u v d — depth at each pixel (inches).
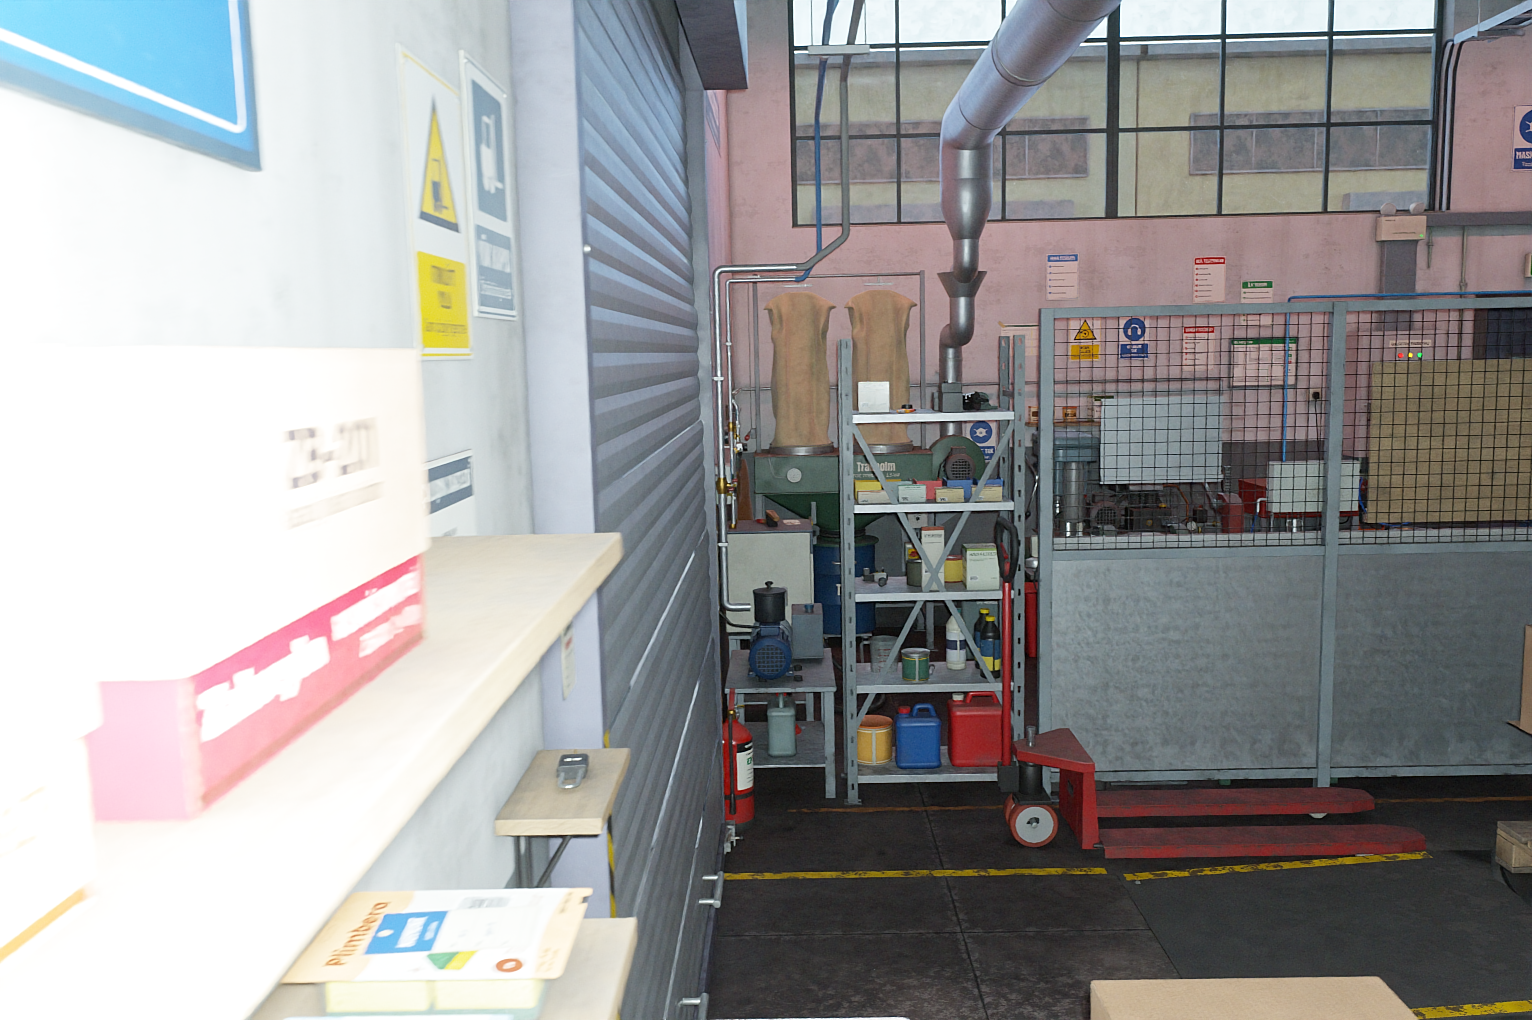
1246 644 190.66
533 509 66.75
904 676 193.67
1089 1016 131.16
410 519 20.88
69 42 23.51
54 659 10.77
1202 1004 63.27
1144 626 190.53
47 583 10.70
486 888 55.21
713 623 176.55
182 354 13.18
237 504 14.40
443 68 51.02
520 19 63.50
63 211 24.01
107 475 12.87
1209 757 193.04
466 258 53.69
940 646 296.11
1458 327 306.88
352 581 18.11
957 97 241.43
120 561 12.99
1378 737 192.25
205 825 13.35
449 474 50.14
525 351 65.70
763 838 181.34
